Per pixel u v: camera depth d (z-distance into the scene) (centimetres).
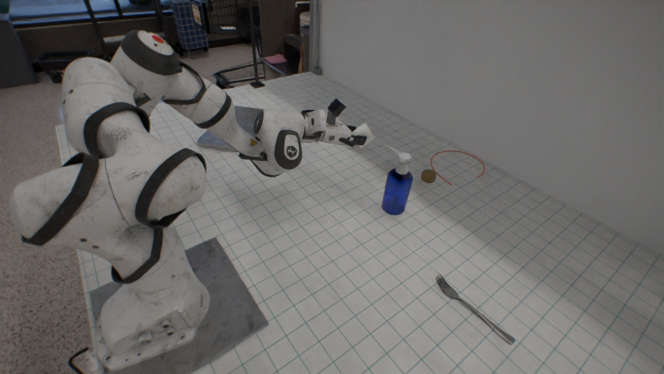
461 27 111.1
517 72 101.7
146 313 59.2
